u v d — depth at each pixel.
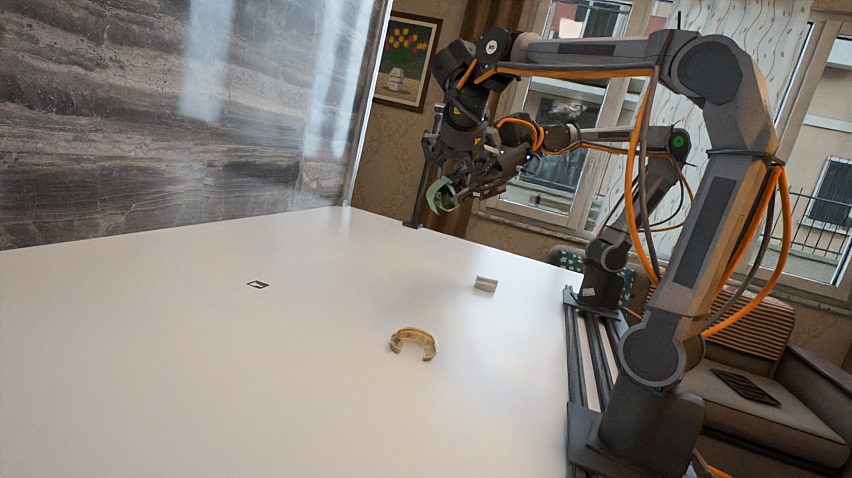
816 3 2.419
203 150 1.003
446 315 0.852
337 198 1.697
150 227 0.926
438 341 0.730
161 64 0.846
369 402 0.522
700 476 1.957
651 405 0.463
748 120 0.410
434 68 0.698
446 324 0.808
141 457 0.372
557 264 2.498
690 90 0.436
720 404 1.892
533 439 0.527
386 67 3.046
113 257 0.752
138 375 0.473
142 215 0.899
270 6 1.077
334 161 1.594
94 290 0.627
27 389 0.416
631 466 0.468
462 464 0.456
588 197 2.863
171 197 0.955
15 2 0.612
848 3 2.385
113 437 0.386
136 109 0.824
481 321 0.864
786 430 1.834
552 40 0.567
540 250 2.950
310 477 0.393
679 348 0.436
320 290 0.825
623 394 0.482
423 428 0.498
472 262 1.319
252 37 1.049
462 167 0.958
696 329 0.465
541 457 0.497
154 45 0.822
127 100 0.802
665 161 0.997
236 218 1.175
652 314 0.453
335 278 0.907
